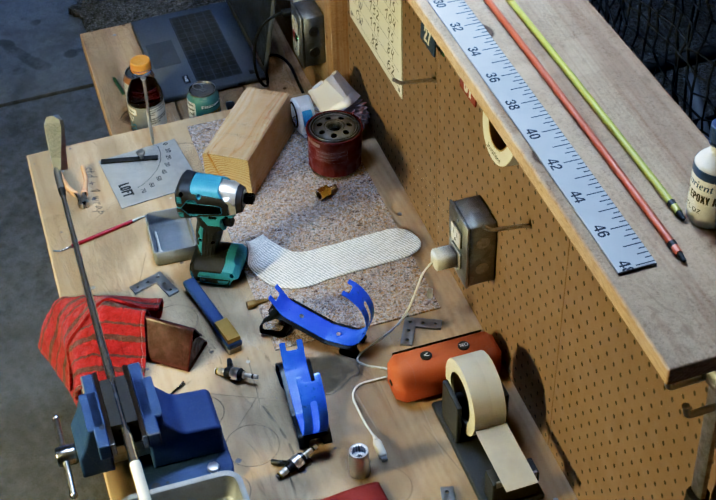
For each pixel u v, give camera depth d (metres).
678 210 1.244
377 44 2.368
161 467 1.972
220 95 2.925
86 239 2.355
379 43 2.354
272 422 2.050
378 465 1.985
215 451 1.986
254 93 2.510
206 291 2.262
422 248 2.328
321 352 2.155
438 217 2.271
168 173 2.488
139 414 1.901
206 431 1.952
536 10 1.509
